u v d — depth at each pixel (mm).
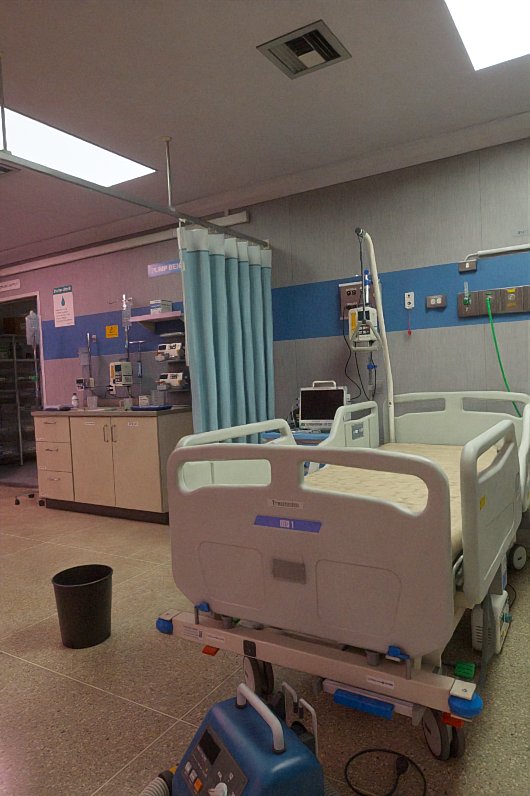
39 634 2494
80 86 2653
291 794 1173
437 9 2205
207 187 4162
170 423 4284
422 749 1629
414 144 3505
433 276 3584
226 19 2205
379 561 1408
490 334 3423
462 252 3480
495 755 1590
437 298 3545
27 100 2761
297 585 1542
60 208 4498
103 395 5290
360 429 3238
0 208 4425
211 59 2479
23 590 3035
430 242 3581
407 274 3673
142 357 4989
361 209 3814
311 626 1526
